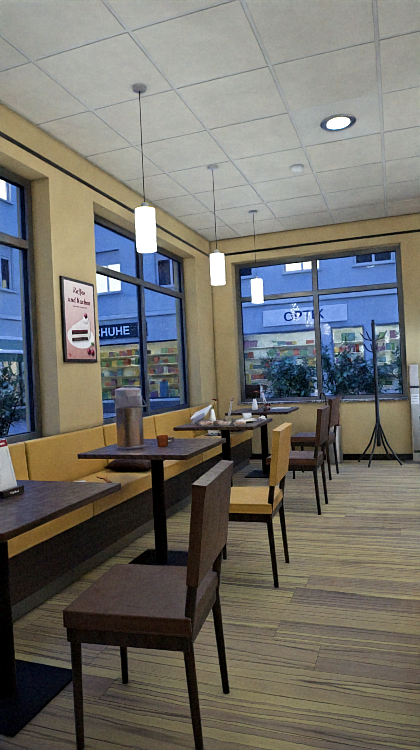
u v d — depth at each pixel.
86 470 3.909
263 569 3.079
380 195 5.588
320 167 4.737
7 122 3.408
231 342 7.127
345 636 2.246
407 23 2.751
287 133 4.021
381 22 2.737
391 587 2.724
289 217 6.257
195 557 1.501
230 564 3.188
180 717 1.757
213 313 7.206
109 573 1.904
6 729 1.707
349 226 6.575
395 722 1.669
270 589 2.787
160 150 4.220
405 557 3.143
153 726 1.716
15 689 1.929
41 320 3.856
